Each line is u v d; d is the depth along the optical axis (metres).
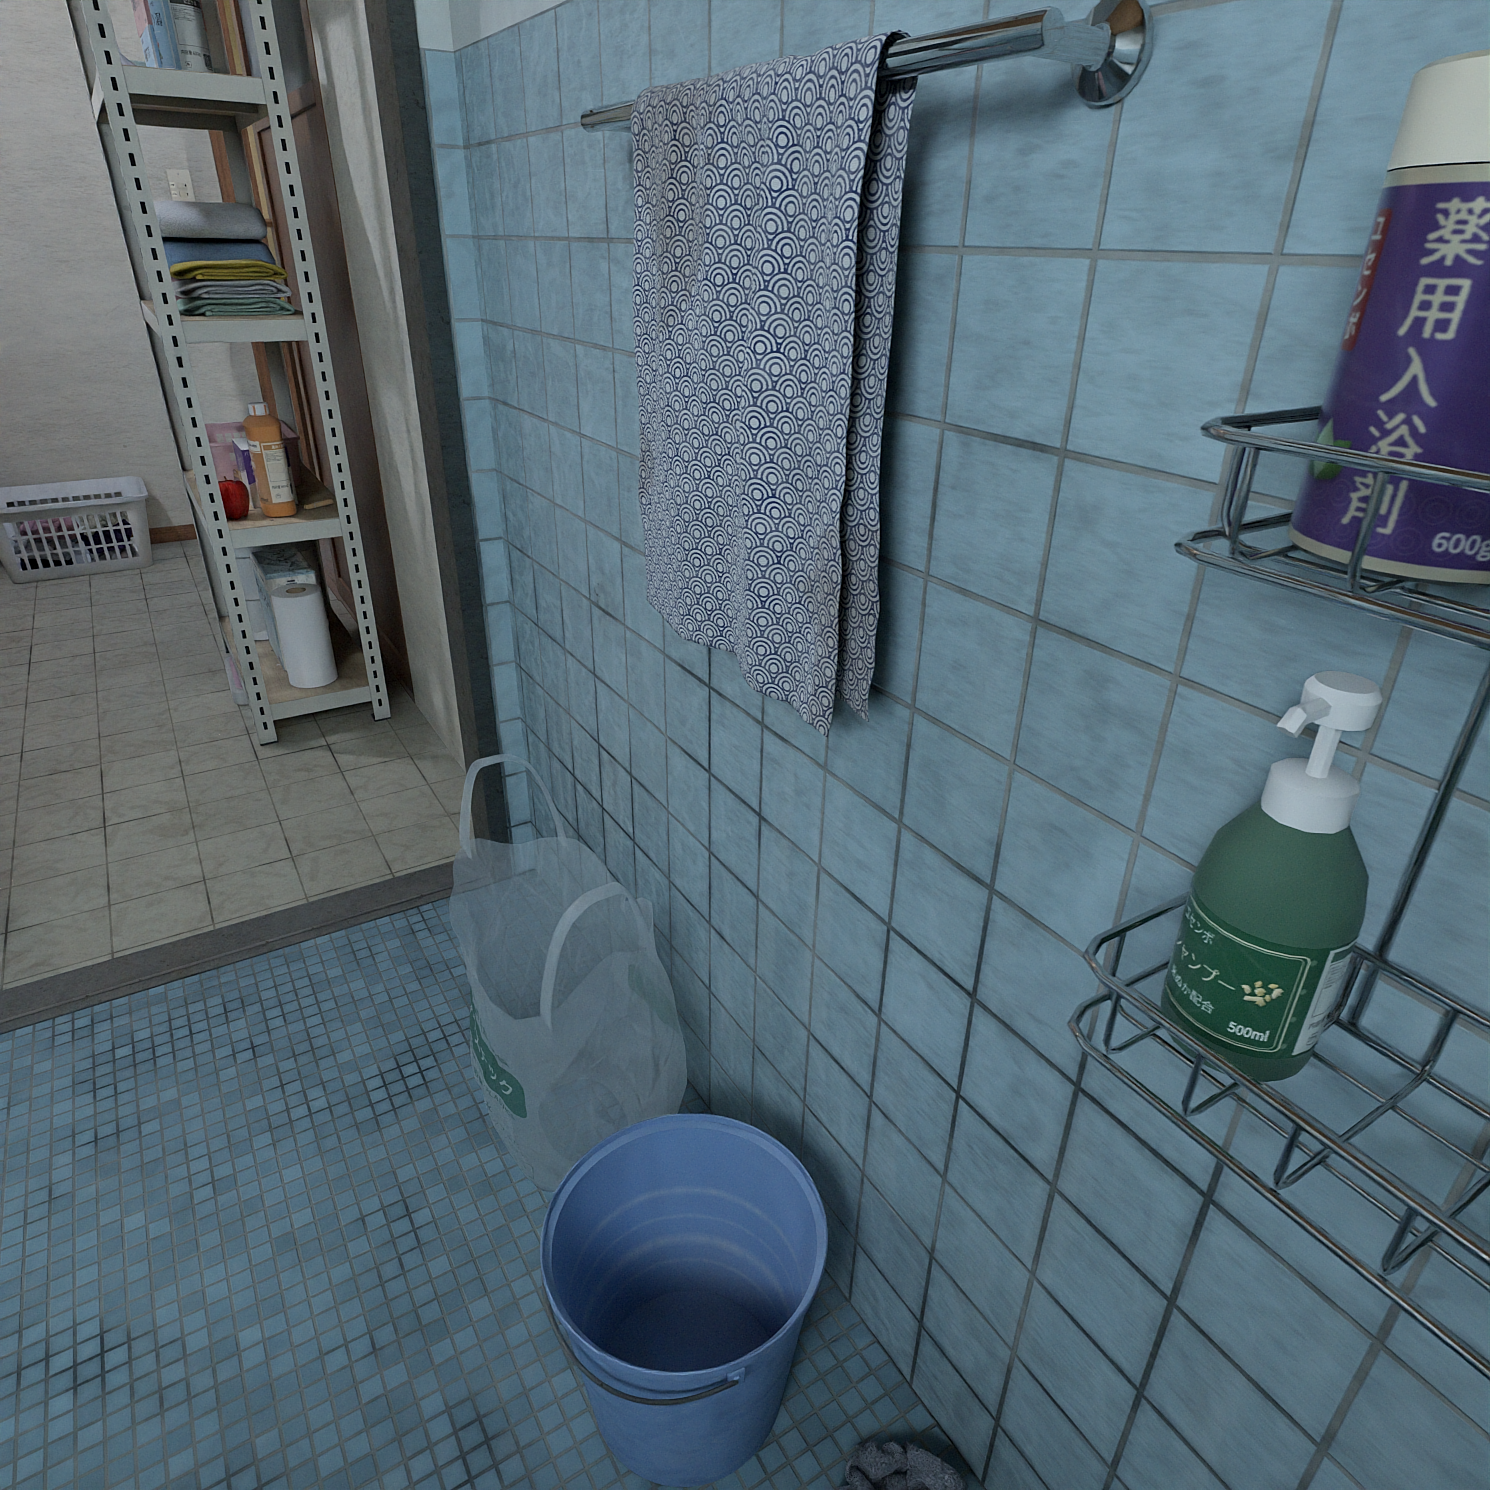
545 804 1.702
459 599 1.565
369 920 1.707
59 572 3.317
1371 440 0.338
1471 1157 0.436
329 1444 0.970
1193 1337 0.663
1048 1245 0.775
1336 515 0.354
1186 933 0.470
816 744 0.900
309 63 2.000
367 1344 1.058
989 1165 0.819
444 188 1.325
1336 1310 0.561
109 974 1.569
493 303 1.355
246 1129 1.308
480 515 1.531
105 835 1.932
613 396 1.097
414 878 1.820
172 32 1.771
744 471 0.714
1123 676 0.586
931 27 0.598
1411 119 0.315
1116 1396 0.746
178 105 2.000
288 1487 0.936
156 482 3.649
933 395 0.668
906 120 0.559
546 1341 1.065
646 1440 0.891
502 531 1.556
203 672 2.652
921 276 0.652
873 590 0.681
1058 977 0.695
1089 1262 0.737
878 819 0.842
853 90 0.553
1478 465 0.320
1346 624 0.468
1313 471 0.367
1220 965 0.449
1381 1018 0.498
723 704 1.040
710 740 1.087
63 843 1.904
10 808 2.014
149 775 2.147
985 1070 0.793
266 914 1.715
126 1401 1.002
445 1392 1.016
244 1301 1.098
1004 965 0.743
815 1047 1.040
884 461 0.728
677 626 0.885
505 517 1.526
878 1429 0.994
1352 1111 0.523
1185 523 0.528
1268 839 0.429
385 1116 1.332
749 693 0.986
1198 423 0.509
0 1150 1.270
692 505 0.810
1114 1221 0.703
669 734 1.179
